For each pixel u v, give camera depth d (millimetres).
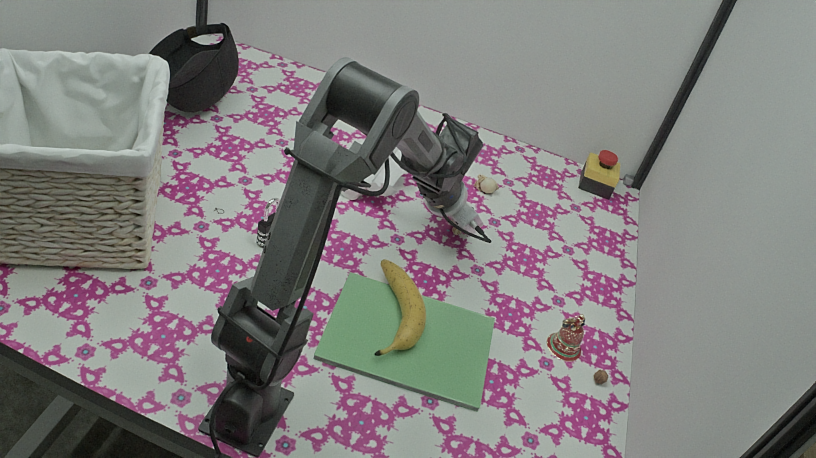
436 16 1301
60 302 822
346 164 596
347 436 772
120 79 933
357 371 845
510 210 1200
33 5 953
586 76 1275
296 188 614
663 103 1254
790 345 525
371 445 769
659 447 727
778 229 632
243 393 695
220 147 1156
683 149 1119
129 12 1206
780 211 641
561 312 1019
